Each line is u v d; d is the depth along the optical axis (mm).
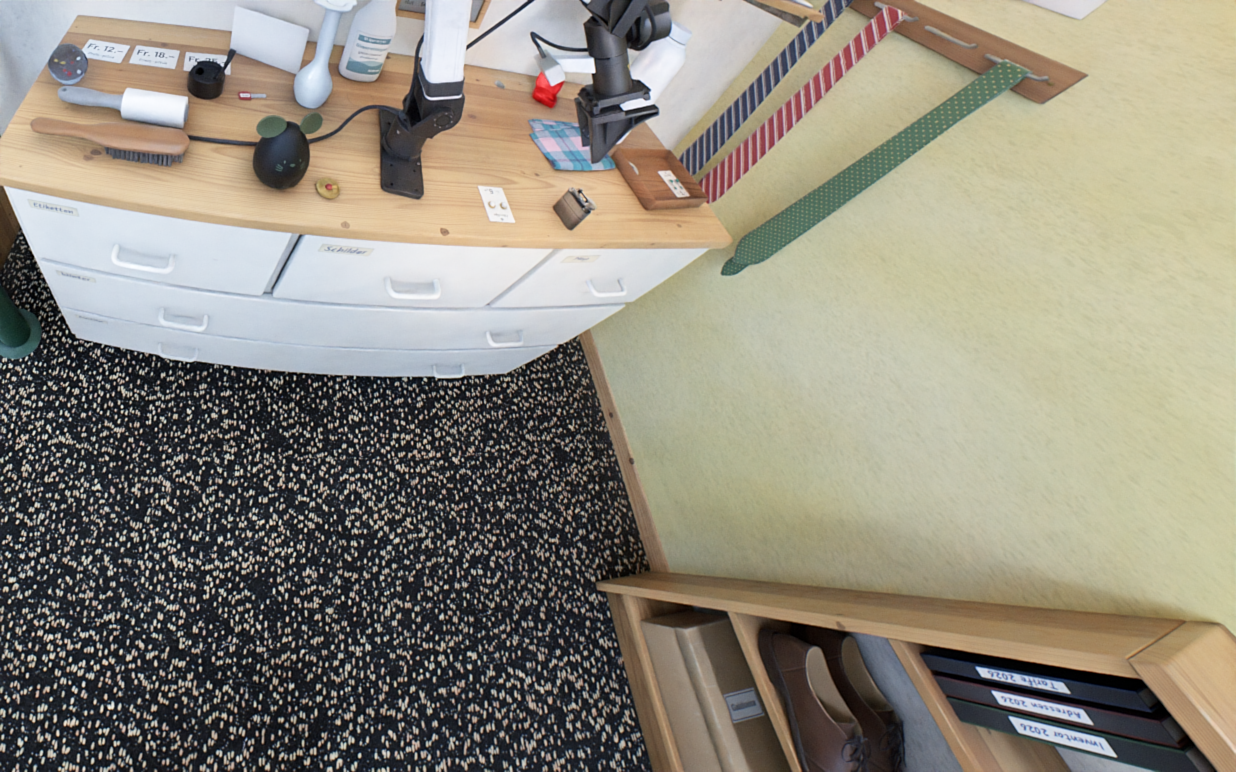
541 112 735
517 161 634
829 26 425
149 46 877
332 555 718
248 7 893
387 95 771
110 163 640
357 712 431
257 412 1041
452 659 479
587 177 595
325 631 576
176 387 1104
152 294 805
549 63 477
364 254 594
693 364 635
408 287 649
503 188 591
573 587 528
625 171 583
